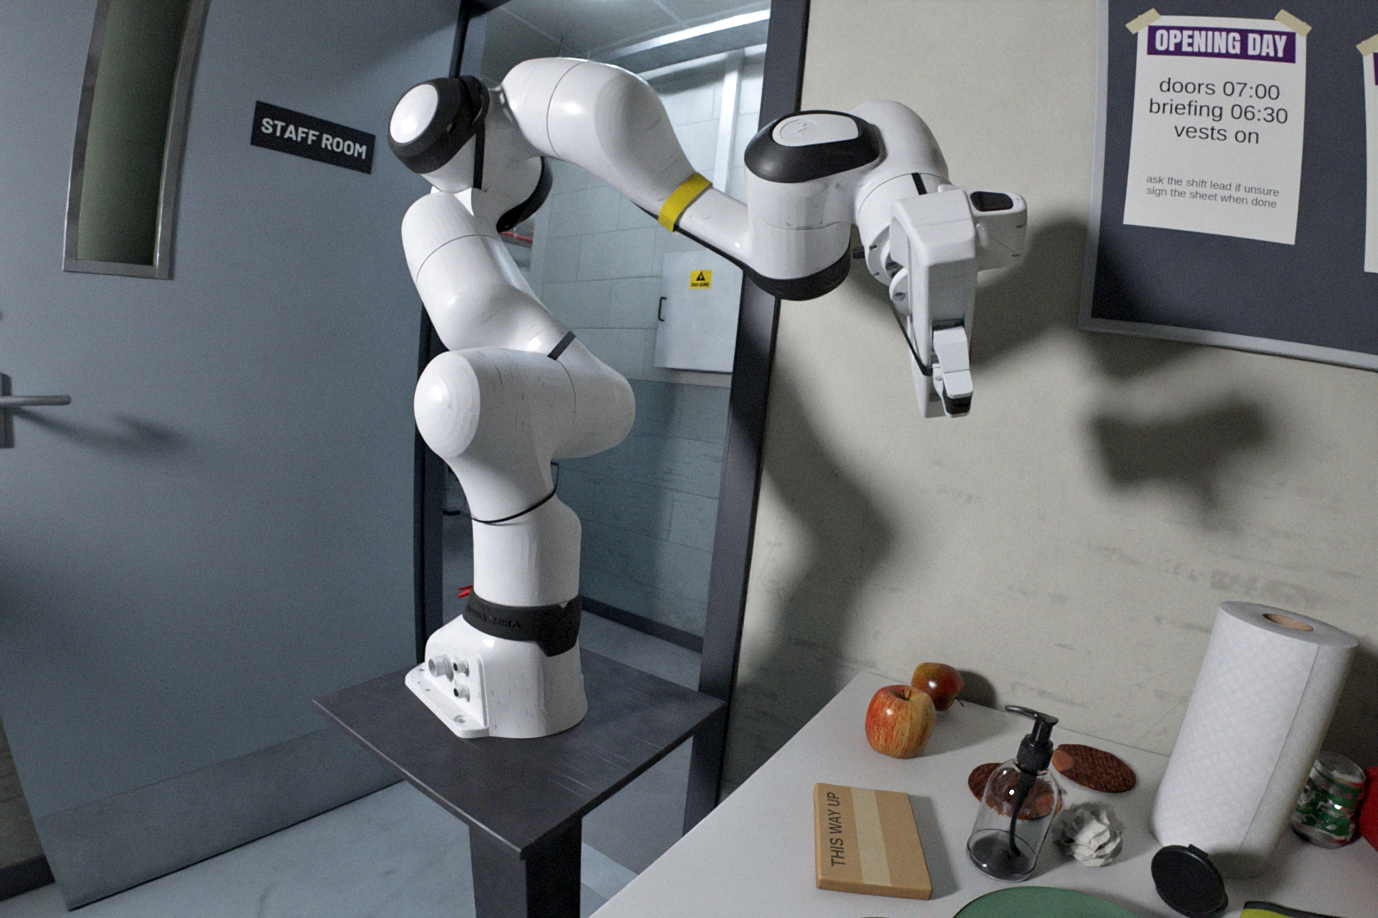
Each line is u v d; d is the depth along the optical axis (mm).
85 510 840
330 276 1136
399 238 1240
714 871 441
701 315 2322
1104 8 562
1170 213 569
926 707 618
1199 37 512
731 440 922
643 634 2757
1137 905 402
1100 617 681
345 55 1021
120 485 885
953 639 785
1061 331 671
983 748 650
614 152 551
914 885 418
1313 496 537
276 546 1156
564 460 2936
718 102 2273
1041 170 654
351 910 1063
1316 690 383
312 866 1153
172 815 1015
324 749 1309
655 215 618
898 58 722
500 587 584
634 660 2476
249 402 1057
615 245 2632
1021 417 710
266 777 1191
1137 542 650
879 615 839
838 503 854
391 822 1349
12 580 750
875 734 626
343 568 1294
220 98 863
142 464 911
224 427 1026
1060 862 459
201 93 834
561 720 624
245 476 1078
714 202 599
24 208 665
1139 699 661
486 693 590
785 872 445
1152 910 395
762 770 585
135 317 852
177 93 800
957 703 761
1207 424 594
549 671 612
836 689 886
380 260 1217
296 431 1150
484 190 628
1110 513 665
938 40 690
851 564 854
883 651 841
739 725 986
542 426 544
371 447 1300
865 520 836
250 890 1041
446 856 1275
